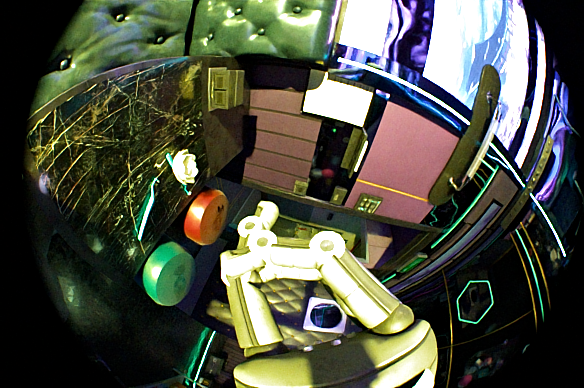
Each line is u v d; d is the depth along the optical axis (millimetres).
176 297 293
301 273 71
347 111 612
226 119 540
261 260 62
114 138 137
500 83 216
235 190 2106
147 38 163
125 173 182
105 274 89
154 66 168
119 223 166
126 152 177
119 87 108
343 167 774
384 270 1435
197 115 379
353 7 343
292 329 961
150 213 270
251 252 62
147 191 256
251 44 384
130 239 196
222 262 59
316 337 916
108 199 138
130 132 175
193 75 296
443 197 711
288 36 364
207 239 500
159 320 579
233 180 982
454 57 317
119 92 113
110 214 142
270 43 383
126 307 293
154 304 599
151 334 391
